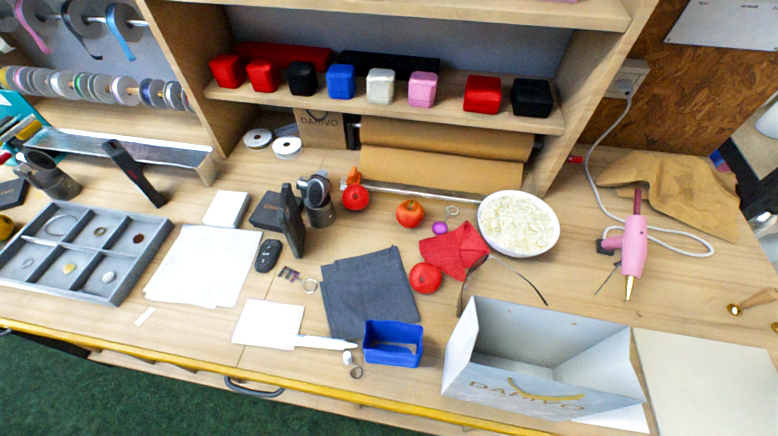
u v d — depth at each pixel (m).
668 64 0.703
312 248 0.700
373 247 0.700
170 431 1.265
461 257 0.681
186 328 0.600
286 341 0.565
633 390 0.348
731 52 0.664
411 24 0.724
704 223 0.723
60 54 0.964
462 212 0.753
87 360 1.306
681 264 0.669
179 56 0.660
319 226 0.723
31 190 0.807
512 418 0.512
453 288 0.642
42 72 0.873
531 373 0.548
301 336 0.570
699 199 0.757
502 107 0.691
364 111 0.701
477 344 0.537
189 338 0.589
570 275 0.656
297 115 0.809
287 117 0.970
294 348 0.578
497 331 0.477
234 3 0.546
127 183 0.818
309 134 0.852
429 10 0.501
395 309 0.613
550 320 0.410
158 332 0.596
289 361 0.565
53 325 0.605
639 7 0.450
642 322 0.599
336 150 0.882
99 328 0.601
